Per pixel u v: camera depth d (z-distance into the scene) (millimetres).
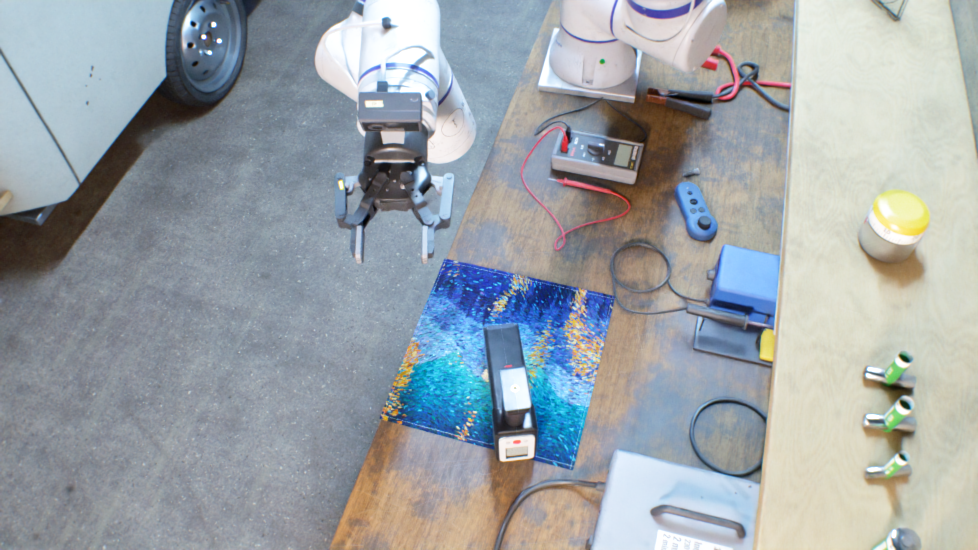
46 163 2147
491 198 1483
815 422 692
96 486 2090
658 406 1208
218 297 2470
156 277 2529
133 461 2134
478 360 1270
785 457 673
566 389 1232
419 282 2476
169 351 2353
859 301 769
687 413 1198
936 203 845
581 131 1569
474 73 3089
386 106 783
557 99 1647
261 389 2263
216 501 2058
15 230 2686
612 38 1554
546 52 1745
